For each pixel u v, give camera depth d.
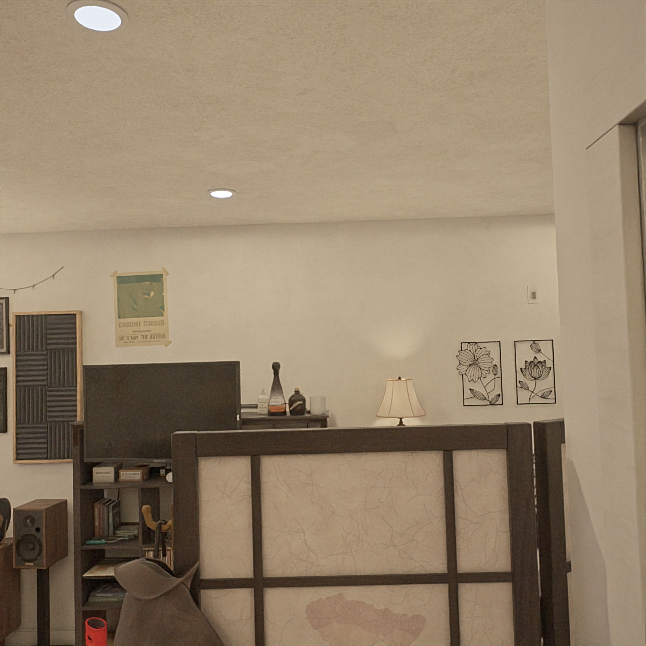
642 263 0.532
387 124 2.385
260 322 4.085
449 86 2.060
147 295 4.107
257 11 1.579
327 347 4.069
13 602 3.900
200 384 3.425
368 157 2.778
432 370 4.047
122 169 2.843
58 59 1.797
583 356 0.668
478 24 1.674
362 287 4.081
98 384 3.571
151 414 3.487
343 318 4.075
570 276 0.698
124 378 3.534
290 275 4.094
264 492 0.756
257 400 4.064
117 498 4.046
